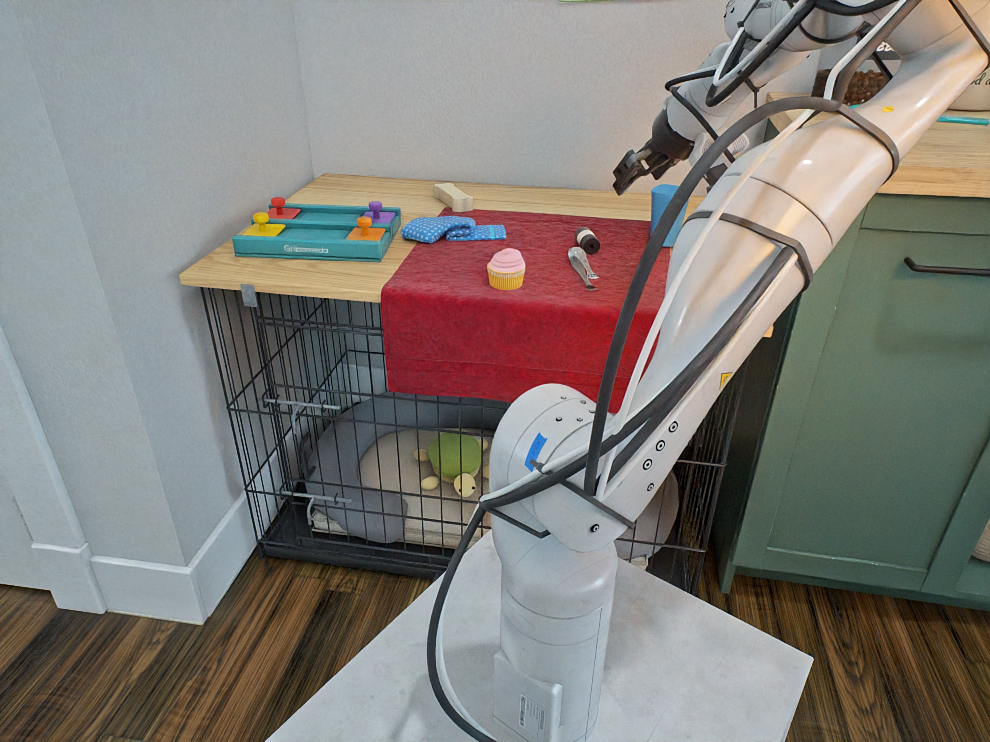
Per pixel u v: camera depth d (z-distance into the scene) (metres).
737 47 0.734
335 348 1.980
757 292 0.426
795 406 1.208
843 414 1.208
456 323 1.119
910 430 1.202
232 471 1.479
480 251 1.272
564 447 0.462
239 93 1.366
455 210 1.455
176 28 1.164
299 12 1.547
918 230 1.031
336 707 0.654
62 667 1.320
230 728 1.219
